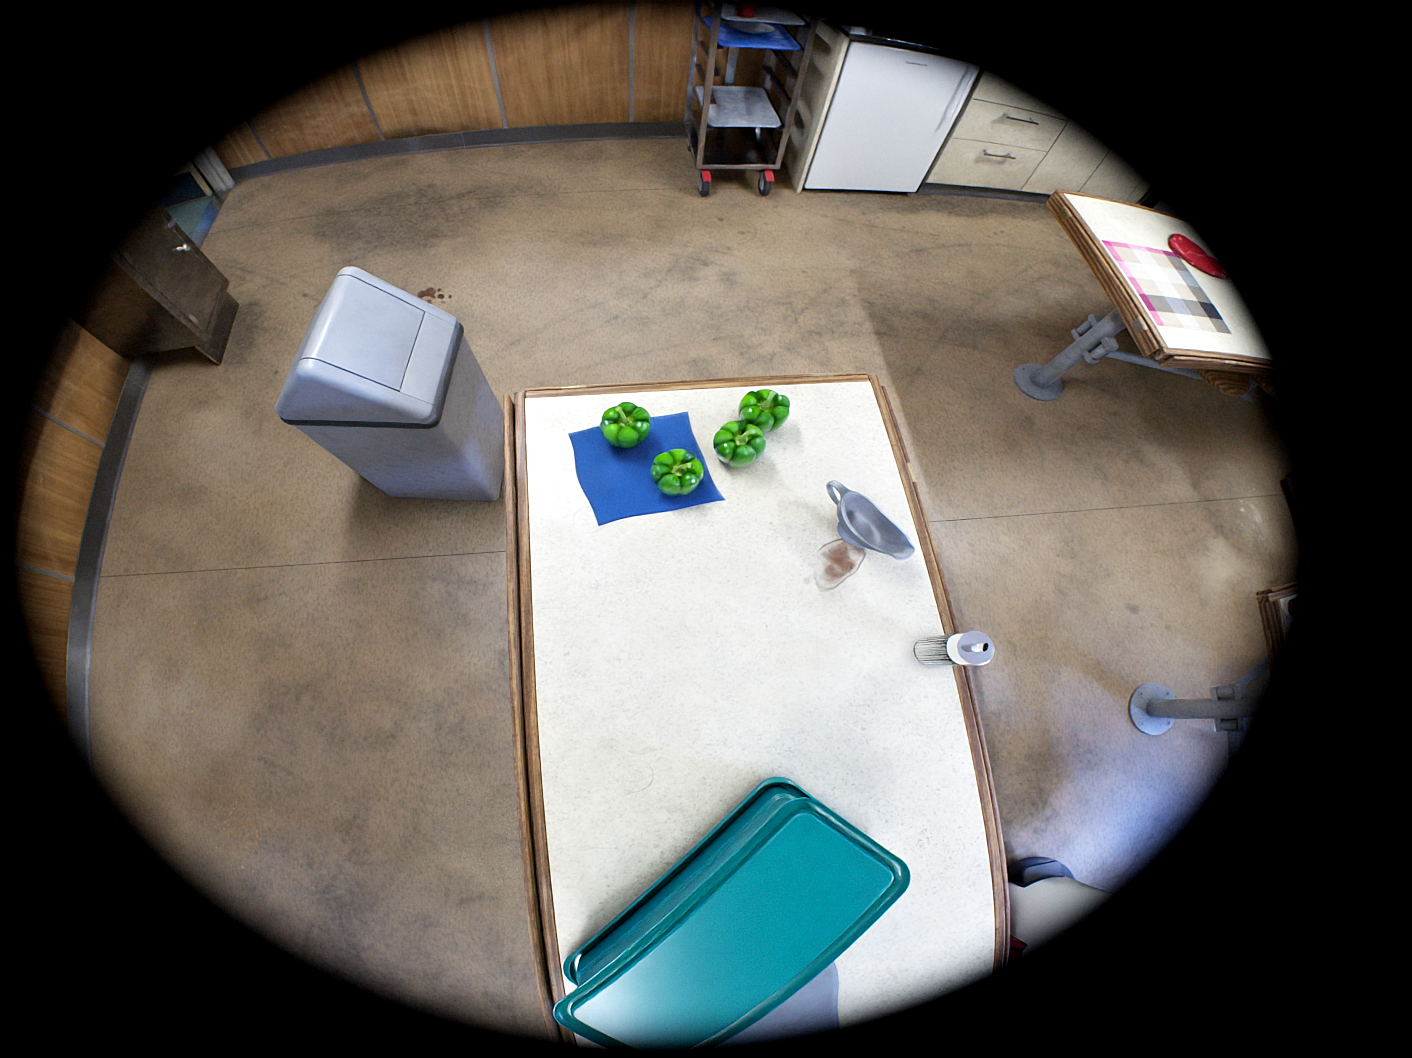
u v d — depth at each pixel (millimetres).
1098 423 2004
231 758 1488
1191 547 1829
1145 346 1265
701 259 2221
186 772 1461
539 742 871
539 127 2414
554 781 850
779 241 2278
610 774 857
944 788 859
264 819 1430
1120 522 1854
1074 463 1934
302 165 2414
